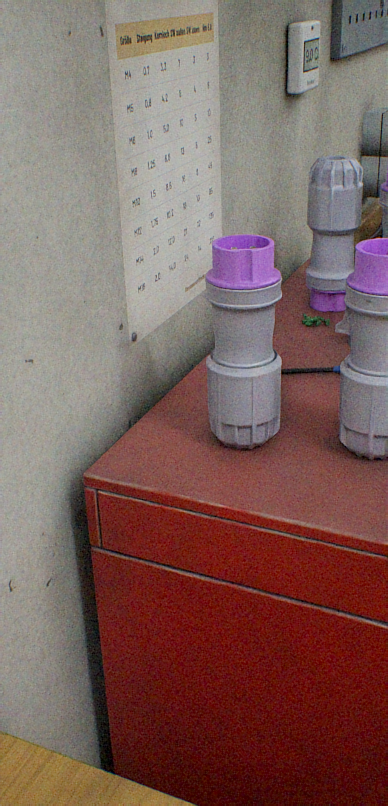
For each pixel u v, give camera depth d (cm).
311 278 93.0
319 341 86.6
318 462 65.2
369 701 62.4
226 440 66.8
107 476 64.2
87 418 67.9
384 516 58.5
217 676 68.1
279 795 71.1
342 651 61.5
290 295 99.1
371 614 58.9
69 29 57.1
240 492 61.7
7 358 56.6
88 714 76.7
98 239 65.0
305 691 64.7
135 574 66.9
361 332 60.9
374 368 61.6
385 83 144.6
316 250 91.7
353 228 89.5
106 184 64.8
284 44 95.9
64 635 70.1
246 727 69.2
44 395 61.5
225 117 83.8
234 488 62.2
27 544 62.6
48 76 55.8
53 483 64.6
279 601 61.9
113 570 67.8
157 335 77.4
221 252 60.3
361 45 121.3
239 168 89.4
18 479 60.1
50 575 66.4
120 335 70.8
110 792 56.7
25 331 58.0
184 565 64.3
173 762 75.2
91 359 67.0
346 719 64.2
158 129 71.2
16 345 57.3
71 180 60.3
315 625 61.5
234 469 64.6
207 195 82.7
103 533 66.5
